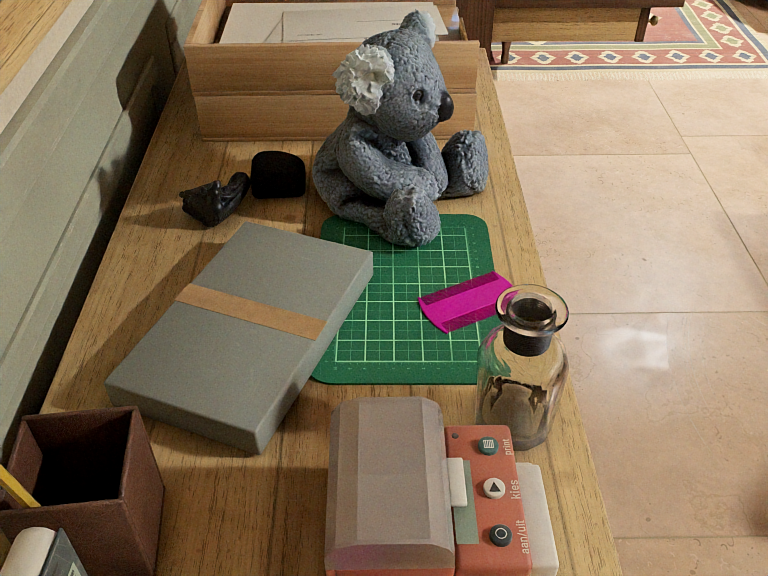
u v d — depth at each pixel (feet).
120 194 3.005
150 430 2.000
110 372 2.152
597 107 8.609
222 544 1.757
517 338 1.744
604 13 4.707
